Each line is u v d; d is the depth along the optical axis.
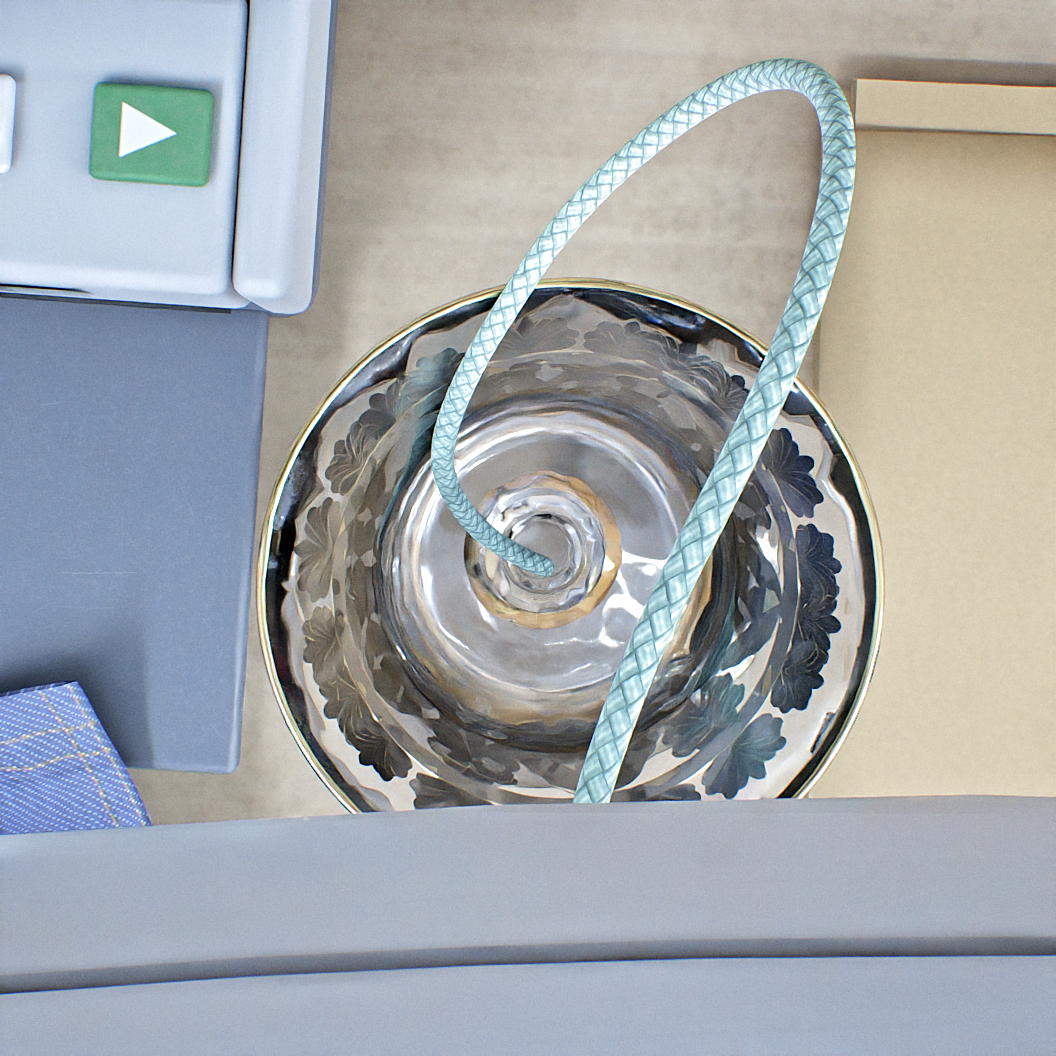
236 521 0.405
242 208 0.344
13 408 0.402
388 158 0.428
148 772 0.432
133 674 0.405
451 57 0.428
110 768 0.399
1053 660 0.428
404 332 0.297
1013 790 0.429
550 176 0.429
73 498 0.403
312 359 0.430
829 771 0.427
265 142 0.343
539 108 0.429
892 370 0.424
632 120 0.430
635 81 0.429
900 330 0.424
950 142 0.423
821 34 0.430
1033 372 0.425
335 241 0.429
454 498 0.336
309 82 0.353
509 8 0.428
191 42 0.342
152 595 0.405
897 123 0.423
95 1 0.342
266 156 0.343
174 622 0.405
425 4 0.427
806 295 0.212
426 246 0.429
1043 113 0.424
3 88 0.339
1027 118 0.424
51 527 0.404
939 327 0.424
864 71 0.431
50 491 0.403
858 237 0.423
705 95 0.265
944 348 0.424
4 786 0.406
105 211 0.343
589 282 0.298
